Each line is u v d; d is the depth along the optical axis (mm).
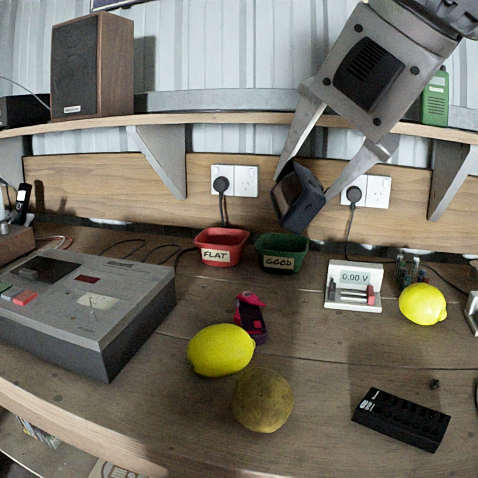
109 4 876
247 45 874
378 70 195
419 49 182
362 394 419
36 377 429
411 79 198
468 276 721
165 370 475
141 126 686
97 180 1027
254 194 872
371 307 611
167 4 862
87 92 687
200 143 976
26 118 800
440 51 181
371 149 265
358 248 947
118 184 1010
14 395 416
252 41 867
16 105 755
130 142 1062
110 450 438
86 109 701
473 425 326
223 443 353
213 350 432
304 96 278
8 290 485
